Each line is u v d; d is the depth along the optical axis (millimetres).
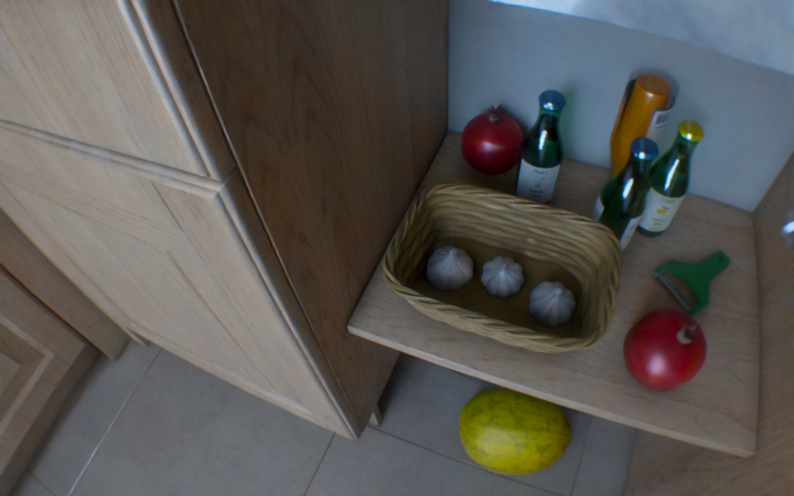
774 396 393
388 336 518
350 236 475
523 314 514
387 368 794
